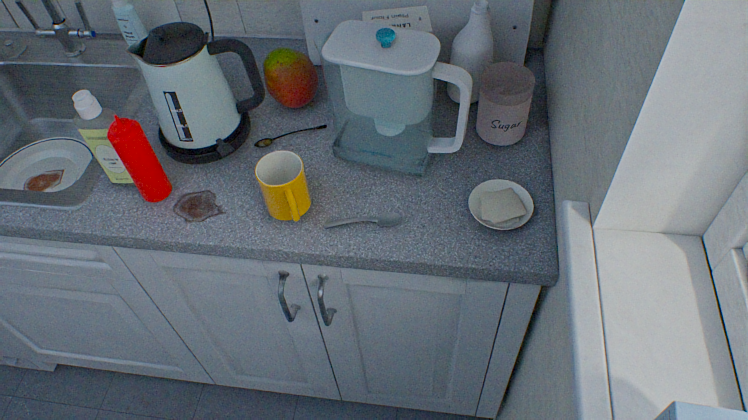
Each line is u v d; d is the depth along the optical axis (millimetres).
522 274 903
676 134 569
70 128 1424
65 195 1050
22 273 1199
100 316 1326
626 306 634
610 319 626
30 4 1347
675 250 676
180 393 1743
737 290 589
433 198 997
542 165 1030
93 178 1070
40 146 1362
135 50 982
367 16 1023
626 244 685
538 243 926
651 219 677
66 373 1804
